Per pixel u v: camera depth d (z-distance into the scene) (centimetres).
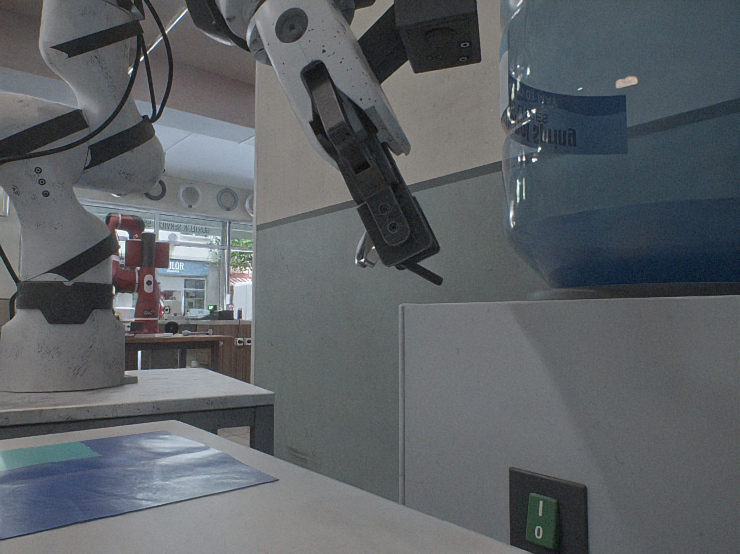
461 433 44.1
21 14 423.2
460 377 44.4
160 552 25.9
